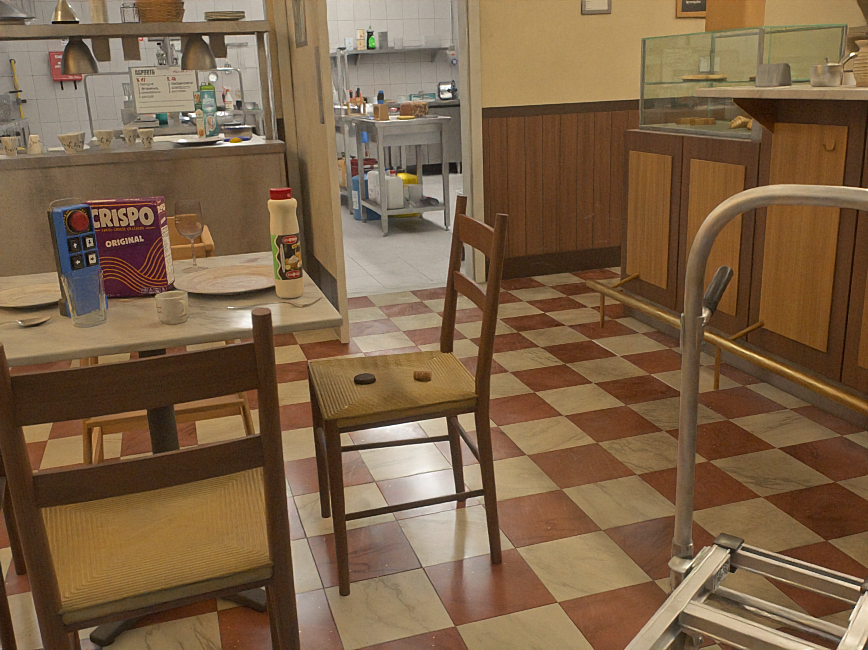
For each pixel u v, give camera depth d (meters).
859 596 1.525
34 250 3.937
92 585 1.305
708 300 1.555
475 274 4.976
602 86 4.925
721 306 3.442
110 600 1.263
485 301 1.955
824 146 2.746
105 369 1.128
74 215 1.691
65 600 1.265
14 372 3.757
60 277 1.726
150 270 1.864
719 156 3.346
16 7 8.104
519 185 4.930
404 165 7.745
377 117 6.546
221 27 4.049
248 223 4.196
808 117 2.864
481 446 2.039
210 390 1.187
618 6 4.829
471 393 2.014
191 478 1.229
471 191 4.847
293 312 1.708
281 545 1.331
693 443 1.567
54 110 9.544
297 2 4.069
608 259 5.232
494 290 1.936
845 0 5.260
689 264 1.478
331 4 10.135
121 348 1.549
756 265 3.212
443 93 10.221
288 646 1.379
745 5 3.396
